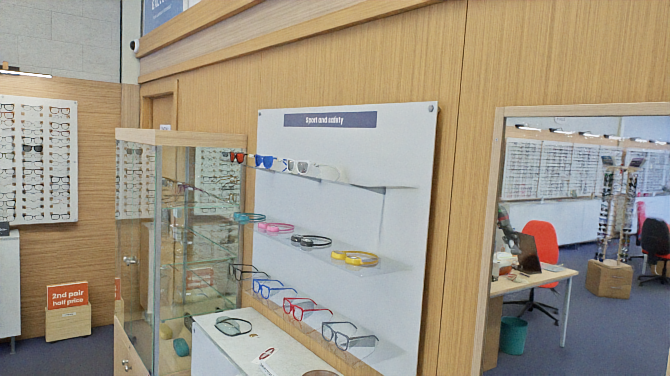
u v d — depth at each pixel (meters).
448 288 1.280
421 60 1.349
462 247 1.239
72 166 3.777
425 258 1.311
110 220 4.106
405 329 1.378
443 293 1.301
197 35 2.853
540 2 1.049
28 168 3.603
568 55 0.999
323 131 1.714
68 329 3.854
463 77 1.228
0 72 3.502
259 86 2.202
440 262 1.302
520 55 1.092
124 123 4.042
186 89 3.077
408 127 1.355
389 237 1.429
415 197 1.336
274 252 2.041
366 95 1.556
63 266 3.932
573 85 0.991
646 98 0.879
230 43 2.444
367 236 1.516
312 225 1.786
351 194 1.582
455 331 1.263
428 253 1.339
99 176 4.012
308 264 1.814
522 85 1.089
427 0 1.288
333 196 1.669
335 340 1.376
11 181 3.549
